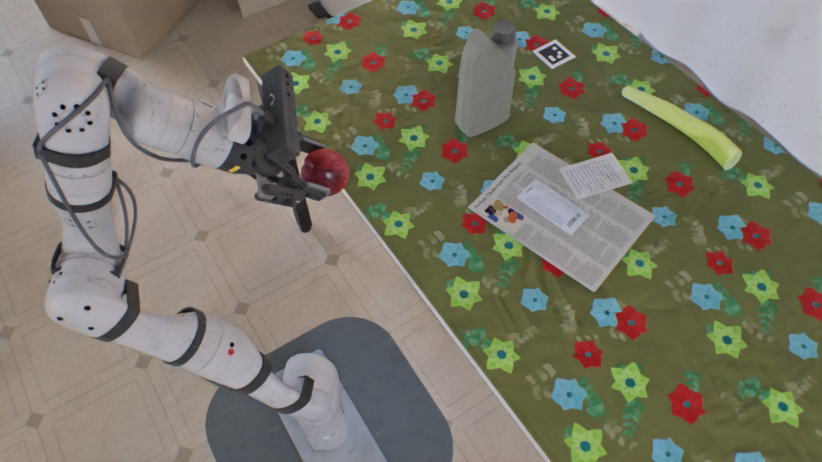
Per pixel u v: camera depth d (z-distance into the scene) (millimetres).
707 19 1307
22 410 1728
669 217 1193
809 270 1127
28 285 1937
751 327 1071
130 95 706
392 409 1411
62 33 2560
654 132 1307
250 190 2119
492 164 1268
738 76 1286
